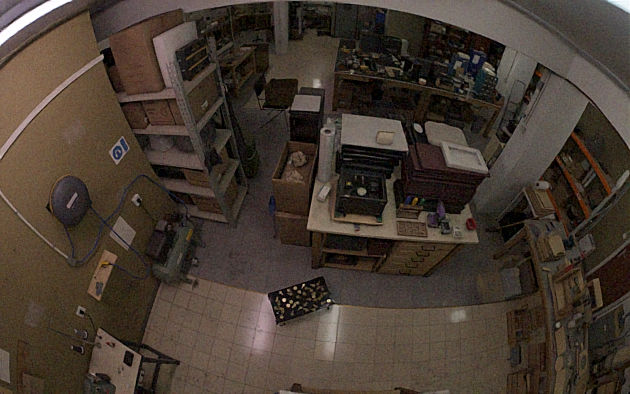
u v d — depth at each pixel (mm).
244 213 2882
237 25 8783
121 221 1600
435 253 1889
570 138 2717
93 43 955
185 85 1475
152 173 2018
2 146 395
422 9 1256
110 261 1316
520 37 1135
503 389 1243
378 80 3834
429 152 1538
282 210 2188
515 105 3916
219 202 2340
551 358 848
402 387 1543
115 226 1522
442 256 1927
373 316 2080
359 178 1773
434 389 1473
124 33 1046
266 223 2800
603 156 1809
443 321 1978
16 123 487
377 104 4637
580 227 2036
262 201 3017
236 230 2714
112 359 961
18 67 382
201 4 1379
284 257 2515
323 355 1817
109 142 1393
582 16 259
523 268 2166
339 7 7487
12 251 453
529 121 1879
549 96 1490
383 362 1746
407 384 1559
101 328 1115
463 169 1430
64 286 874
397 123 1994
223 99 2011
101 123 1270
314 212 1777
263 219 2836
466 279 2282
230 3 1385
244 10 9250
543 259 1509
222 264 2411
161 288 2125
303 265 2459
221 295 2171
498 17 1098
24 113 539
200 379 1528
